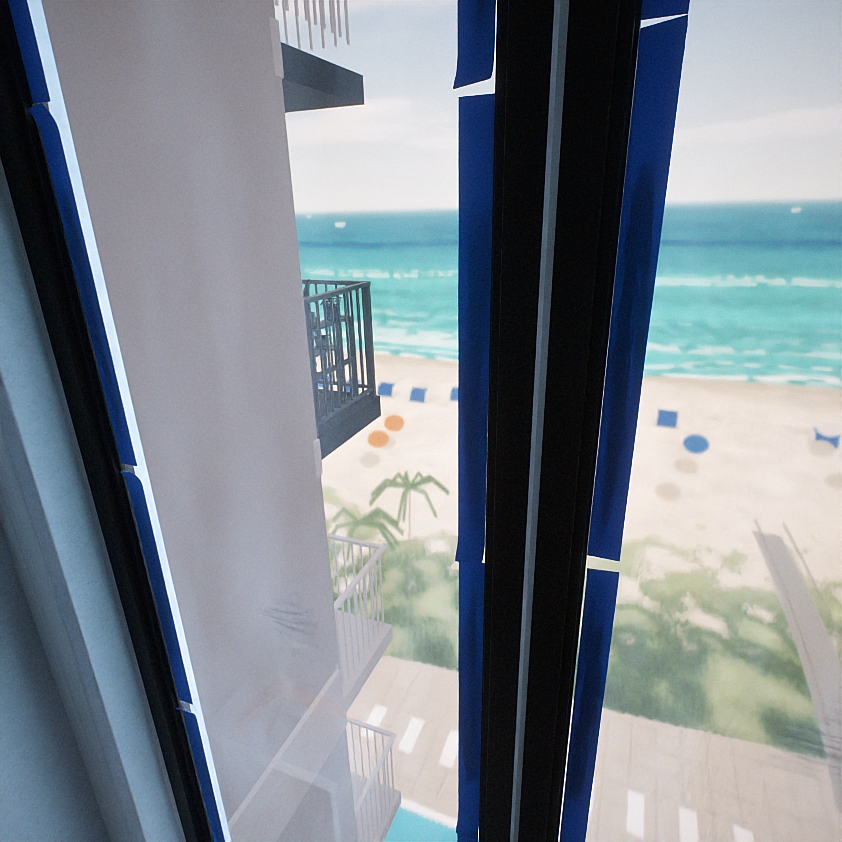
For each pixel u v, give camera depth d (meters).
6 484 0.885
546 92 0.481
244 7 1.315
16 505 0.896
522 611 0.682
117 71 1.039
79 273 0.808
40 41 0.789
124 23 1.040
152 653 1.059
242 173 1.374
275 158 1.482
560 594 0.653
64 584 0.926
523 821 0.813
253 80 1.371
